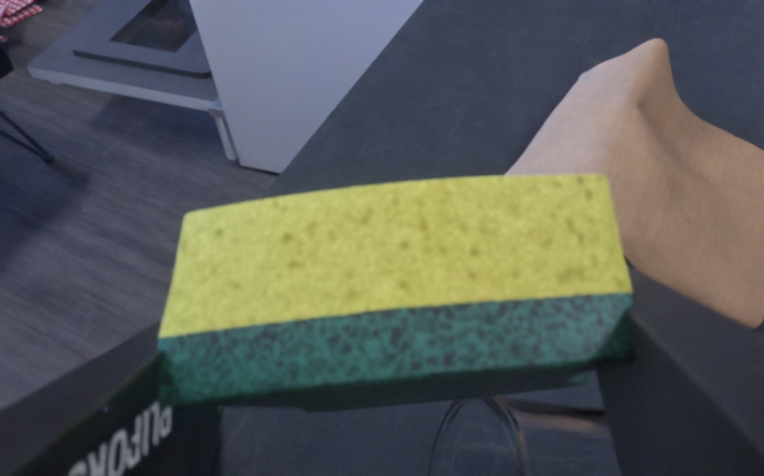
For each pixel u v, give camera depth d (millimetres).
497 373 87
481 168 425
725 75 508
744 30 556
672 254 336
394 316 88
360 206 97
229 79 1459
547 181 101
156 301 1386
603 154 365
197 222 102
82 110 1815
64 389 80
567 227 98
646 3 582
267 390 86
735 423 57
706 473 65
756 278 354
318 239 95
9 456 63
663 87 416
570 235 97
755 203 401
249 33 1354
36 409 74
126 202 1580
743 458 56
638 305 93
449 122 457
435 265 92
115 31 1693
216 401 88
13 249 1469
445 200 98
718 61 522
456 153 434
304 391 86
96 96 1860
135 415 82
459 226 96
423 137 445
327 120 453
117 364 87
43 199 1578
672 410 75
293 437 297
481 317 89
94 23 1716
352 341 87
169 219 1547
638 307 93
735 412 59
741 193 406
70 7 2185
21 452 64
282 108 1482
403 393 110
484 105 471
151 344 95
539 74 501
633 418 92
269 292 92
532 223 97
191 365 89
